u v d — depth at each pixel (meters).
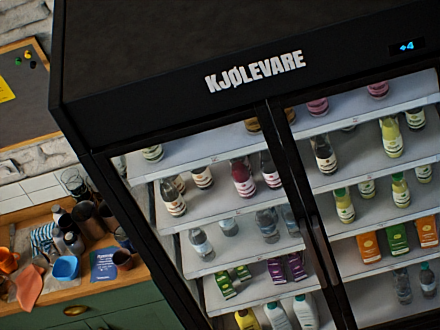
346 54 2.258
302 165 2.545
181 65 2.230
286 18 2.234
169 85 2.269
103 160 2.426
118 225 3.302
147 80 2.247
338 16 2.185
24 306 3.260
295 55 2.241
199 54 2.238
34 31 2.881
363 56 2.270
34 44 2.889
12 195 3.450
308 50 2.234
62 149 3.307
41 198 3.483
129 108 2.312
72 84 2.306
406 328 3.317
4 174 3.328
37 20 2.850
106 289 3.242
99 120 2.332
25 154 3.305
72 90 2.290
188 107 2.335
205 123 2.365
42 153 3.316
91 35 2.421
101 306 3.358
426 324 3.313
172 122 2.370
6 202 3.477
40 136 3.217
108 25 2.428
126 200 2.564
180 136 2.391
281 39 2.196
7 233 3.538
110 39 2.384
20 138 3.215
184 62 2.234
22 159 3.321
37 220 3.537
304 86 2.327
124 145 2.393
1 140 3.211
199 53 2.240
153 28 2.361
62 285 3.282
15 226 3.551
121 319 3.443
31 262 3.399
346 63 2.282
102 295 3.303
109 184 2.520
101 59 2.338
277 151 2.481
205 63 2.227
